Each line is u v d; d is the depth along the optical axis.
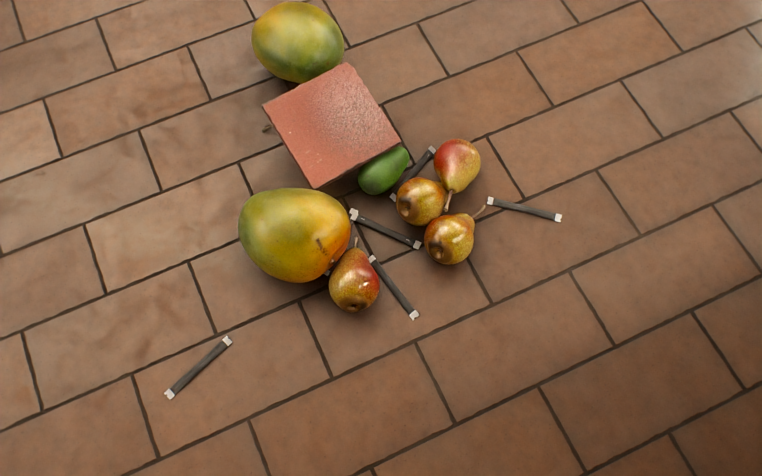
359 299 0.940
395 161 1.031
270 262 0.935
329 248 0.933
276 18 1.059
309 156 1.008
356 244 1.026
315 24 1.047
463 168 1.008
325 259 0.938
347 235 0.957
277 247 0.923
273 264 0.934
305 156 1.008
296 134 1.016
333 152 1.013
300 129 1.019
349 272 0.943
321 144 1.015
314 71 1.049
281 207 0.933
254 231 0.937
